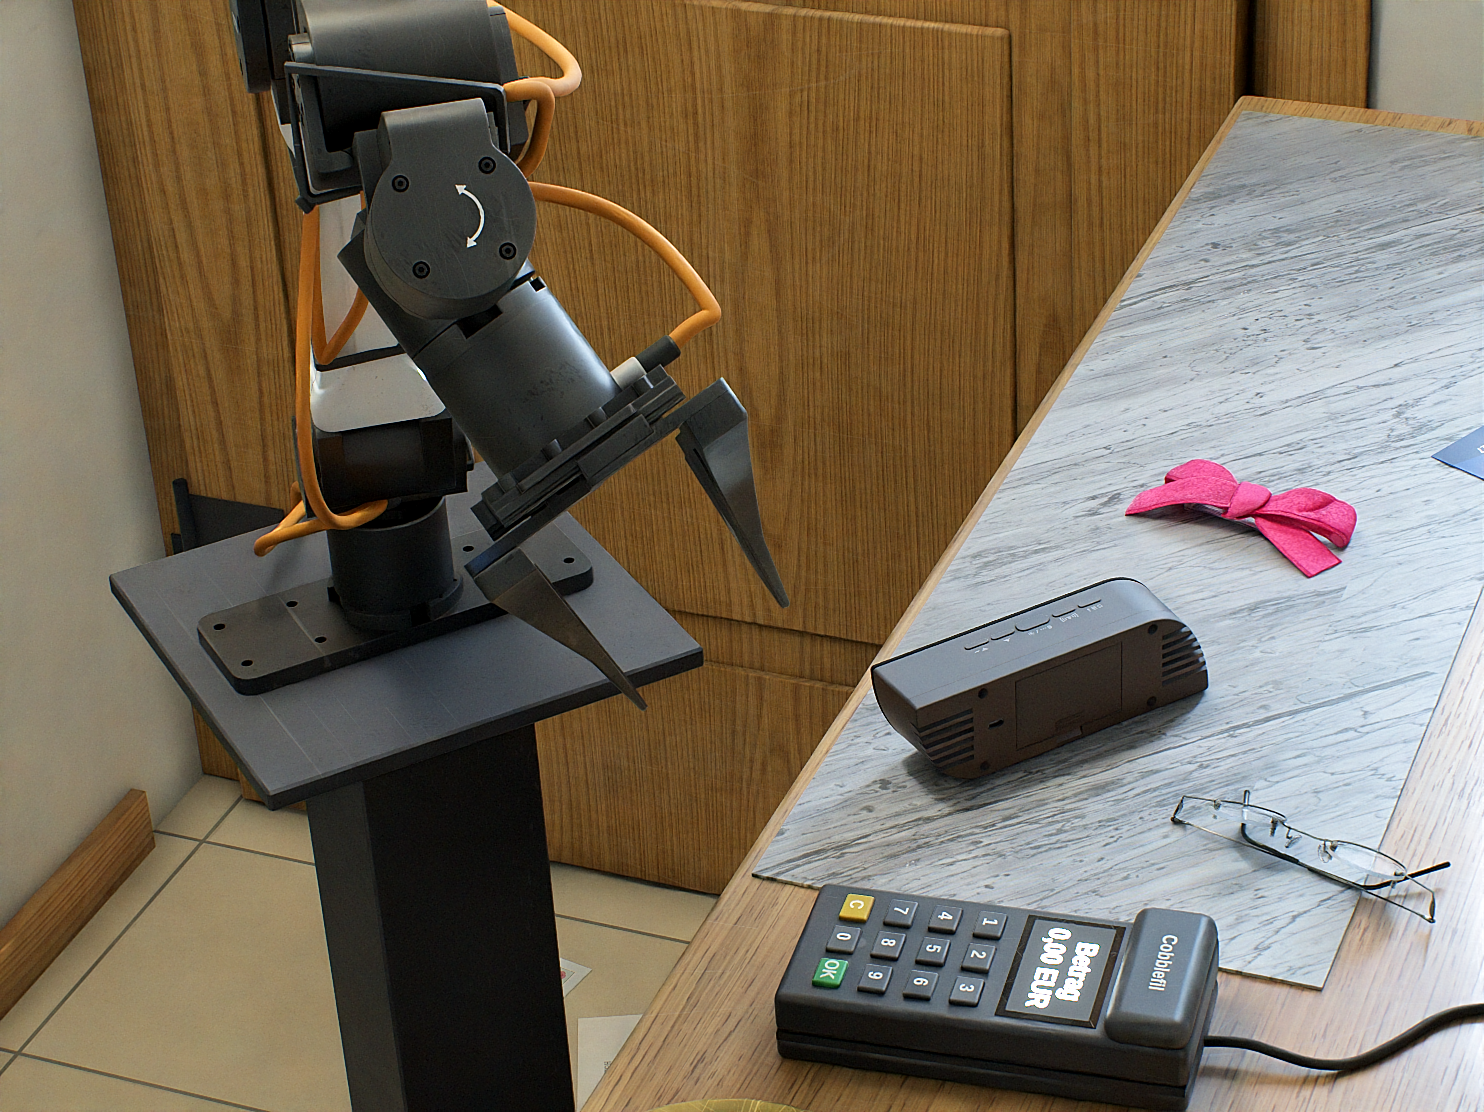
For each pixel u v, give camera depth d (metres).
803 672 2.715
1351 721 1.580
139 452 2.879
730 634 2.723
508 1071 1.888
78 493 2.799
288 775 1.652
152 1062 2.731
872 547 2.620
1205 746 1.569
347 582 1.738
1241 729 1.579
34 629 2.769
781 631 2.702
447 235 1.172
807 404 2.574
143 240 2.775
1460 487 1.752
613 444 1.218
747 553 1.306
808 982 1.388
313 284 1.568
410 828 1.779
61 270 2.724
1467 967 1.427
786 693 2.724
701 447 1.221
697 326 1.268
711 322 1.269
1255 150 2.106
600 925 2.850
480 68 1.246
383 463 1.670
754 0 2.418
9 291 2.659
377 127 1.249
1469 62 2.276
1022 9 2.342
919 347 2.510
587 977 2.792
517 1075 1.893
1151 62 2.318
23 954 2.804
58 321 2.731
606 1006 2.759
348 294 1.591
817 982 1.386
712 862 2.848
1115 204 2.384
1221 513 1.739
